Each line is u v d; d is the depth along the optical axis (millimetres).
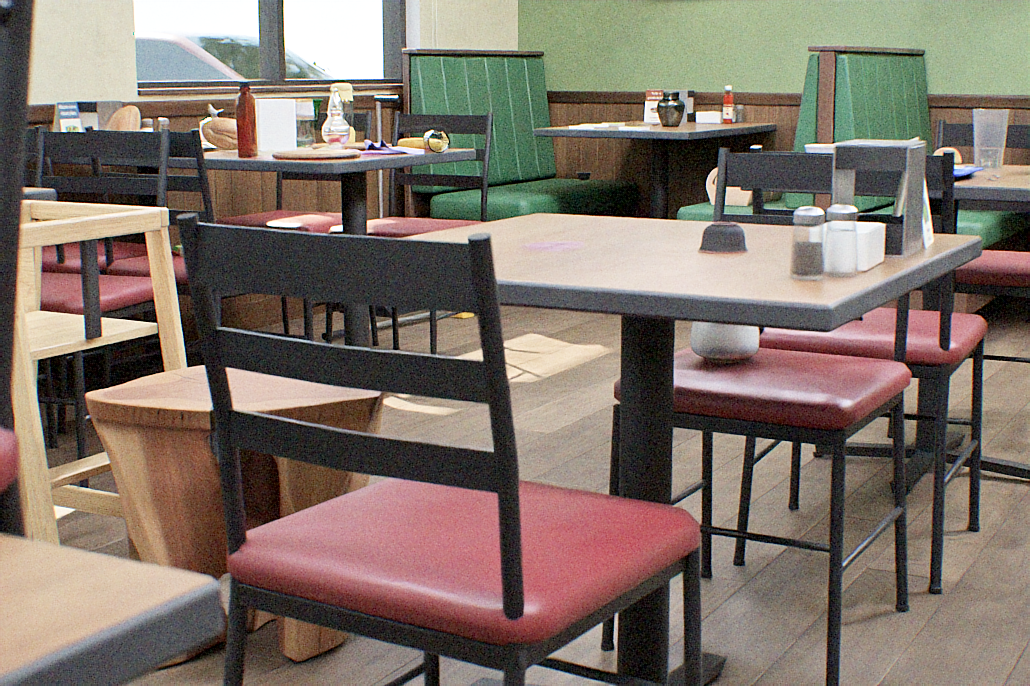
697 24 6952
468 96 6711
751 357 2654
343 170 4057
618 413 2516
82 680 661
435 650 1510
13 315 852
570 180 7168
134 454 2435
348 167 4076
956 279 3928
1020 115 6317
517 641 1453
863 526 3282
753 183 2792
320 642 2553
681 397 2443
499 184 7156
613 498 1801
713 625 2700
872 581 2930
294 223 5012
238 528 1633
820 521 3320
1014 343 5464
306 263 1445
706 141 7016
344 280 1424
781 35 6768
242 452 2589
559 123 7372
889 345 2863
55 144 3813
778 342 2953
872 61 5756
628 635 2176
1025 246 6337
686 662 1792
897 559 2744
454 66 6611
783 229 2341
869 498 3496
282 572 1594
